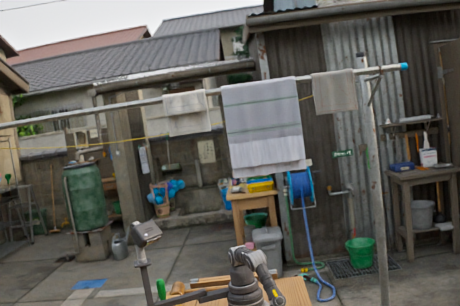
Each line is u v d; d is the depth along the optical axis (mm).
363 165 3925
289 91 1832
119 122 5395
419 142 3896
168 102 1856
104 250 5019
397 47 3821
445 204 3941
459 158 3616
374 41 3830
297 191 3661
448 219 3945
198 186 6943
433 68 3827
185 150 6905
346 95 1814
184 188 6953
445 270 3282
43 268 4924
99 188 5063
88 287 4139
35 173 7051
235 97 1844
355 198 3969
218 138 6867
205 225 6072
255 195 4032
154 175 6926
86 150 5176
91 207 4947
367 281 3371
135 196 5618
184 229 6005
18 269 4979
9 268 5057
